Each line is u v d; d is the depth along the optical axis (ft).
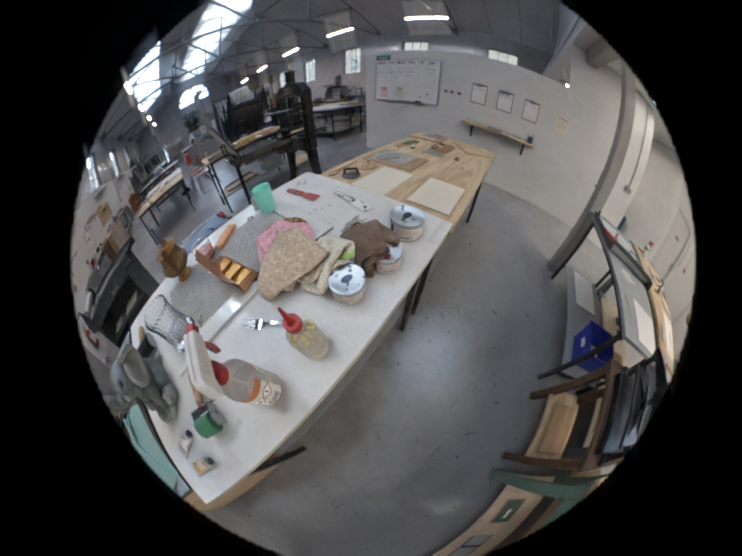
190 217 7.565
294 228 1.610
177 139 24.982
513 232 6.598
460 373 3.513
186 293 1.305
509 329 4.102
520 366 3.429
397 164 3.449
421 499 1.582
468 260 5.607
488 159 4.236
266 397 0.753
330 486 1.789
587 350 2.155
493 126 7.019
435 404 3.106
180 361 0.861
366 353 2.965
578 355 2.396
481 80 5.646
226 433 0.636
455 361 3.702
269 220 2.020
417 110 8.658
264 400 0.742
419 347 3.952
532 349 3.662
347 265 1.443
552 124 4.972
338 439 2.592
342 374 1.096
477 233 6.445
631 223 5.250
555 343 3.642
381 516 1.257
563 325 3.950
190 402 0.682
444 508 1.304
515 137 6.486
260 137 6.614
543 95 4.296
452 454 2.310
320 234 1.856
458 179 3.179
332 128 14.251
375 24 13.641
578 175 5.470
